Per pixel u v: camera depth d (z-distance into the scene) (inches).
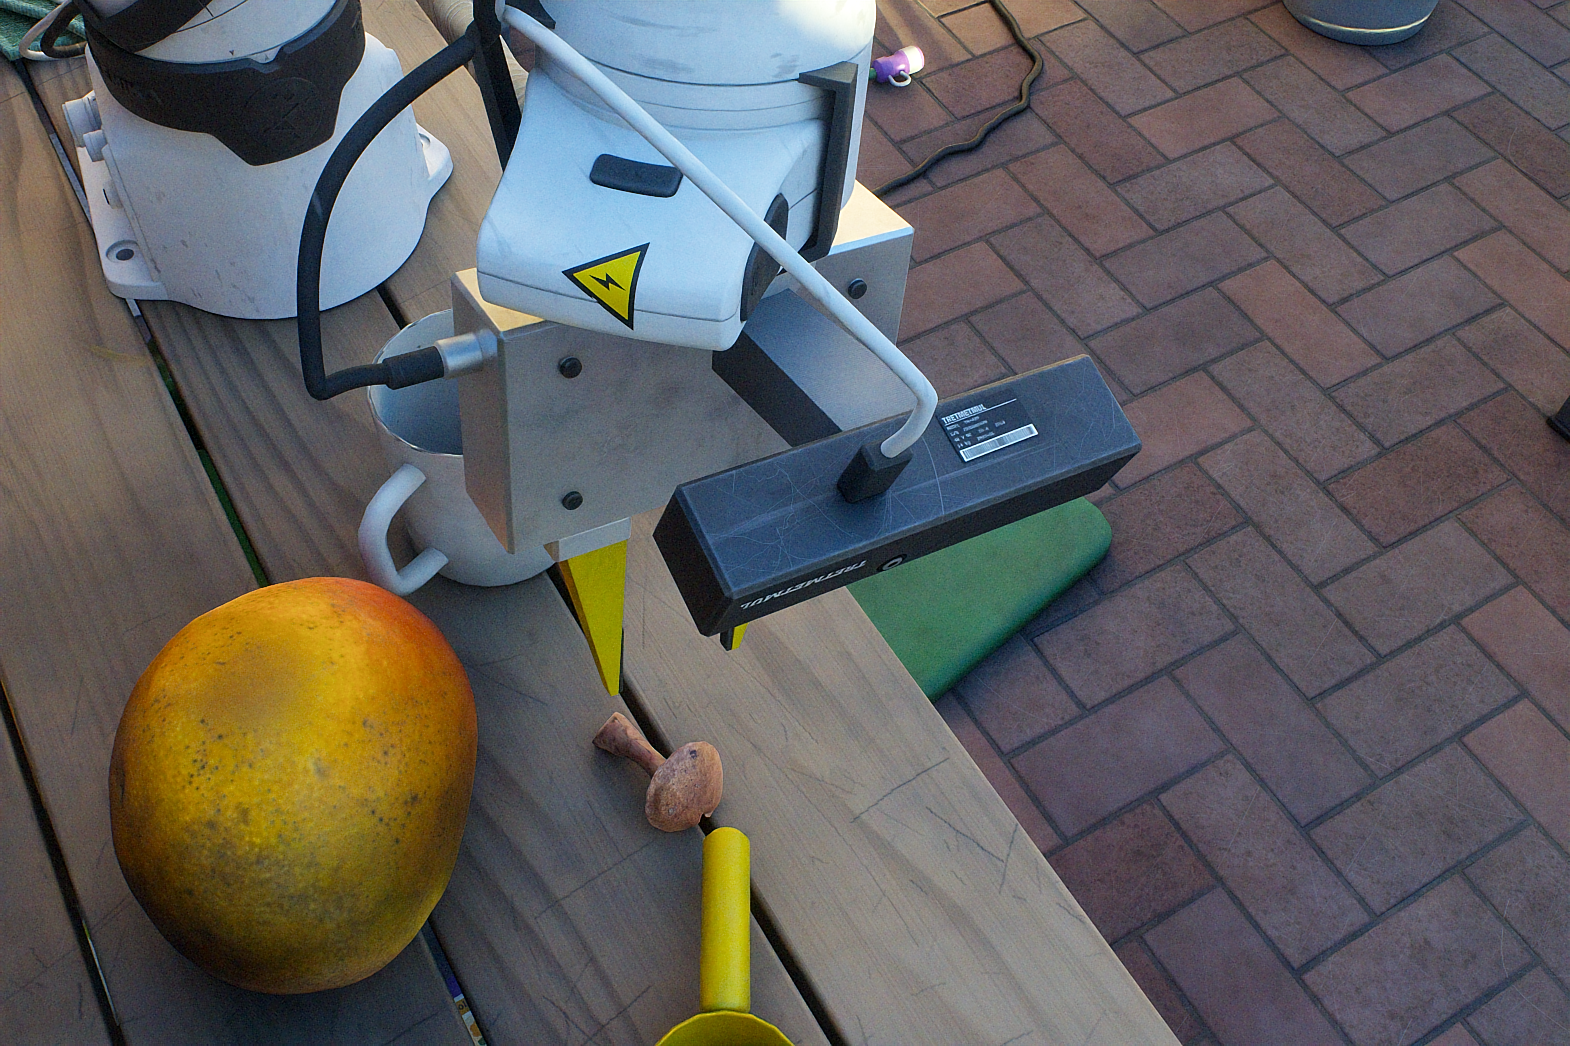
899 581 63.04
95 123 29.65
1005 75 85.48
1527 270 77.53
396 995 21.85
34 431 27.76
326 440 27.88
